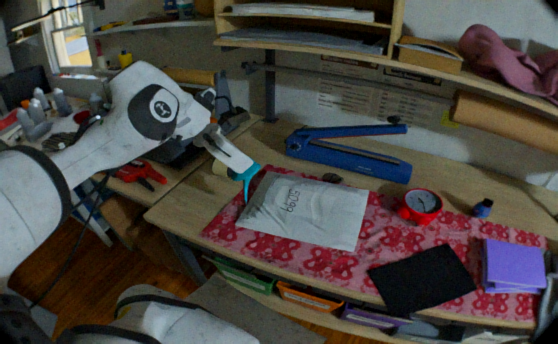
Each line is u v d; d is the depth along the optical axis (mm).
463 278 588
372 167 921
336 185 869
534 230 693
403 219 787
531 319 425
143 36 1299
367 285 610
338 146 987
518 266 548
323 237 719
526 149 855
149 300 367
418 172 975
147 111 355
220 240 733
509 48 582
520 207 793
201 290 761
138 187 905
